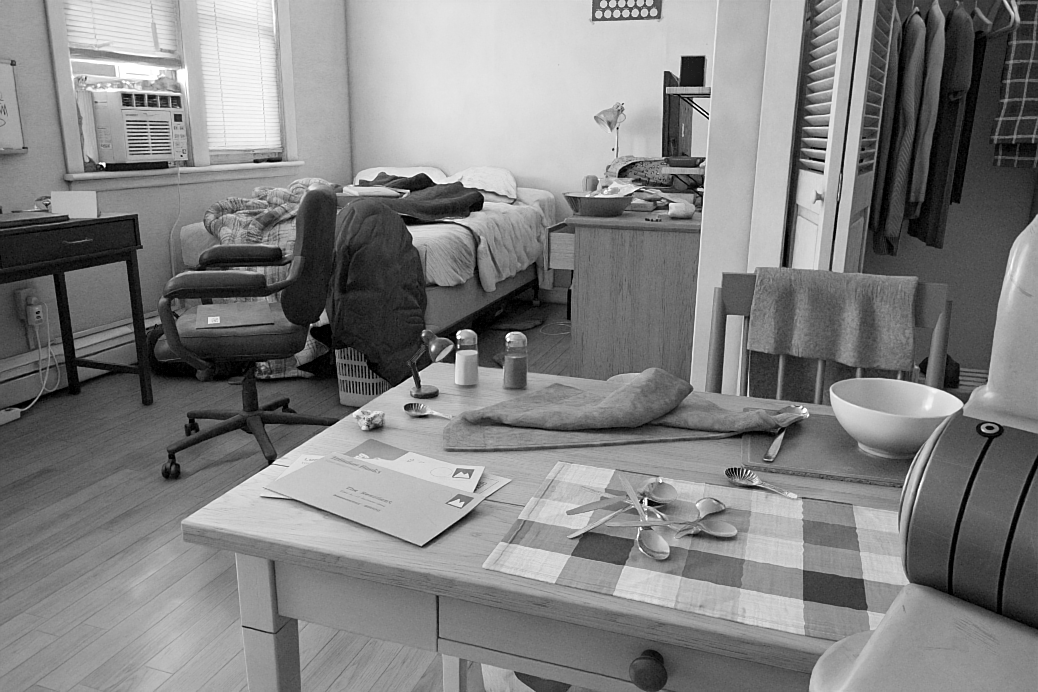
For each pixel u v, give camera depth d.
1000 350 0.283
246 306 2.856
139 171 3.775
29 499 2.494
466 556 0.749
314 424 2.886
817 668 0.289
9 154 3.206
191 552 2.193
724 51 2.255
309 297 2.558
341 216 3.184
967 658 0.257
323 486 0.878
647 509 0.815
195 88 4.120
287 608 0.845
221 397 3.452
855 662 0.270
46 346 3.451
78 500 2.491
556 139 5.143
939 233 2.418
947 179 2.380
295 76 4.948
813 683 0.283
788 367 1.493
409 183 4.219
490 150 5.307
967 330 2.927
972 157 2.791
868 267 2.987
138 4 3.777
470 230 3.982
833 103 1.884
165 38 3.957
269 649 0.861
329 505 0.837
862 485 0.908
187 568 2.114
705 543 0.774
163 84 3.975
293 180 5.031
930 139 2.348
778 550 0.762
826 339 1.426
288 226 3.659
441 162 5.442
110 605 1.947
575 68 4.996
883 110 2.386
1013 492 0.262
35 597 1.977
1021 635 0.258
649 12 4.772
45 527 2.322
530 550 0.758
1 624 1.869
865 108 1.966
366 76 5.473
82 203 3.005
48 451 2.862
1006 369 0.283
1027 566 0.256
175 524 2.347
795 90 2.202
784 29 2.175
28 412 3.249
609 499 0.811
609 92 4.963
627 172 3.448
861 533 0.796
